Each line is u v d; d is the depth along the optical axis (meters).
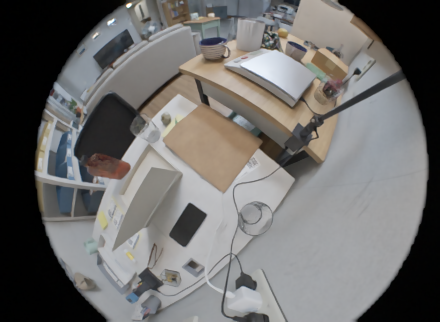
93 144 0.323
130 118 0.473
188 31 0.731
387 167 0.067
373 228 0.056
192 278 0.295
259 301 0.099
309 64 0.345
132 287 0.244
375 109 0.112
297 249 0.164
